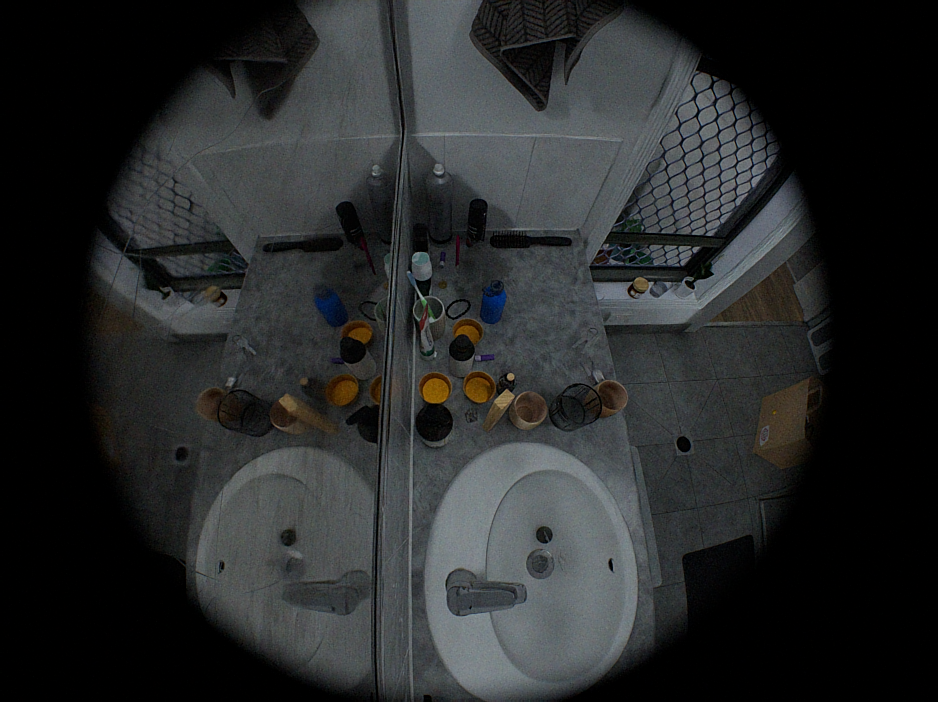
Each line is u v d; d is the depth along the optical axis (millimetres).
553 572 709
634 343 1680
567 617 655
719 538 1274
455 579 543
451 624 559
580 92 628
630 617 558
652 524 1305
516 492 745
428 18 503
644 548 628
